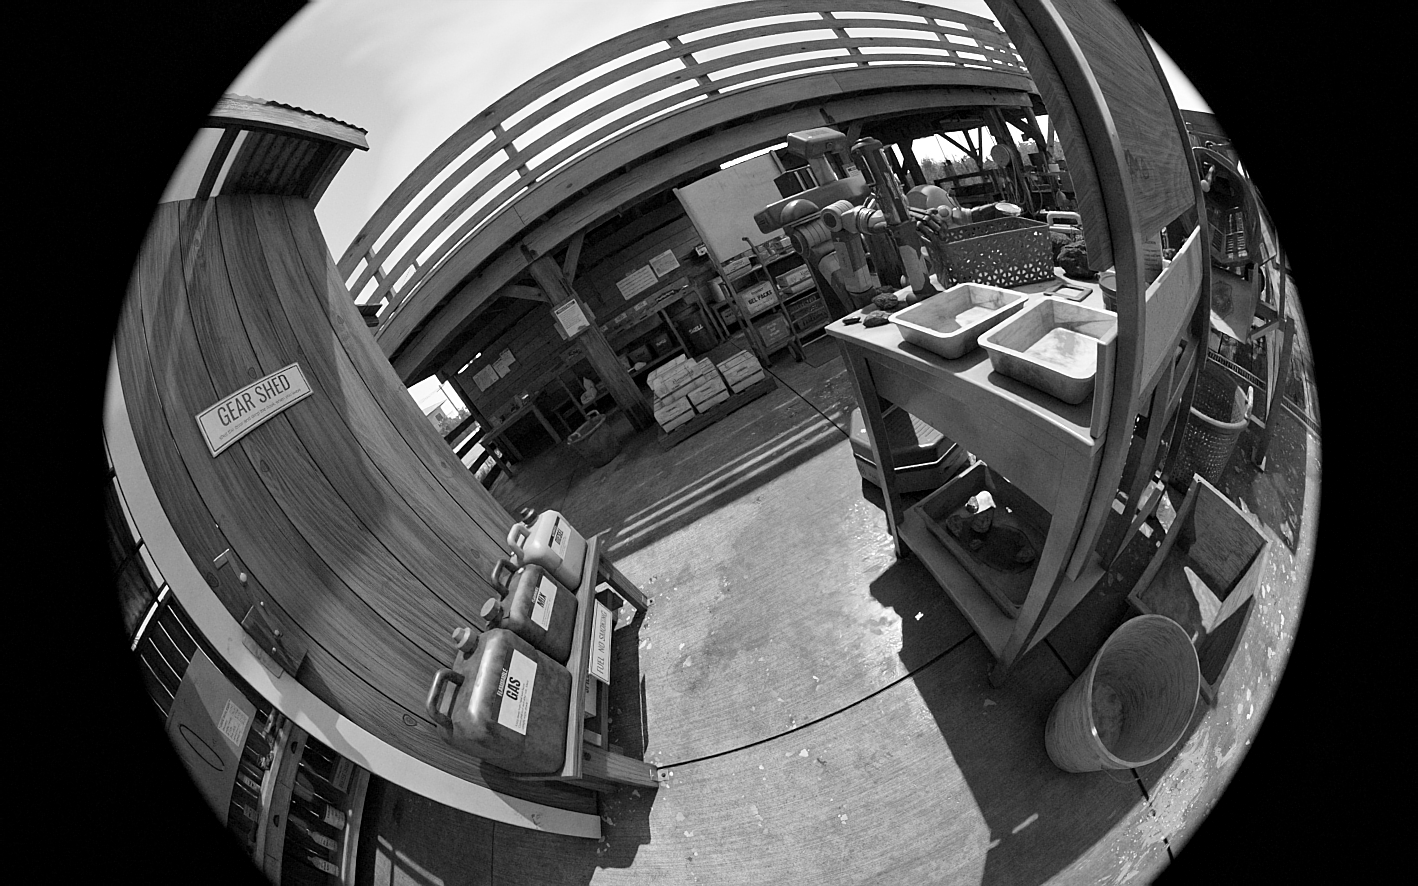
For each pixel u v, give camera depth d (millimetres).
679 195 2304
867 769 632
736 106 1897
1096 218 98
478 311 2807
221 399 232
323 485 555
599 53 1439
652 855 601
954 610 857
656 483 2456
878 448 865
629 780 744
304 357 548
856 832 493
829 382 2370
